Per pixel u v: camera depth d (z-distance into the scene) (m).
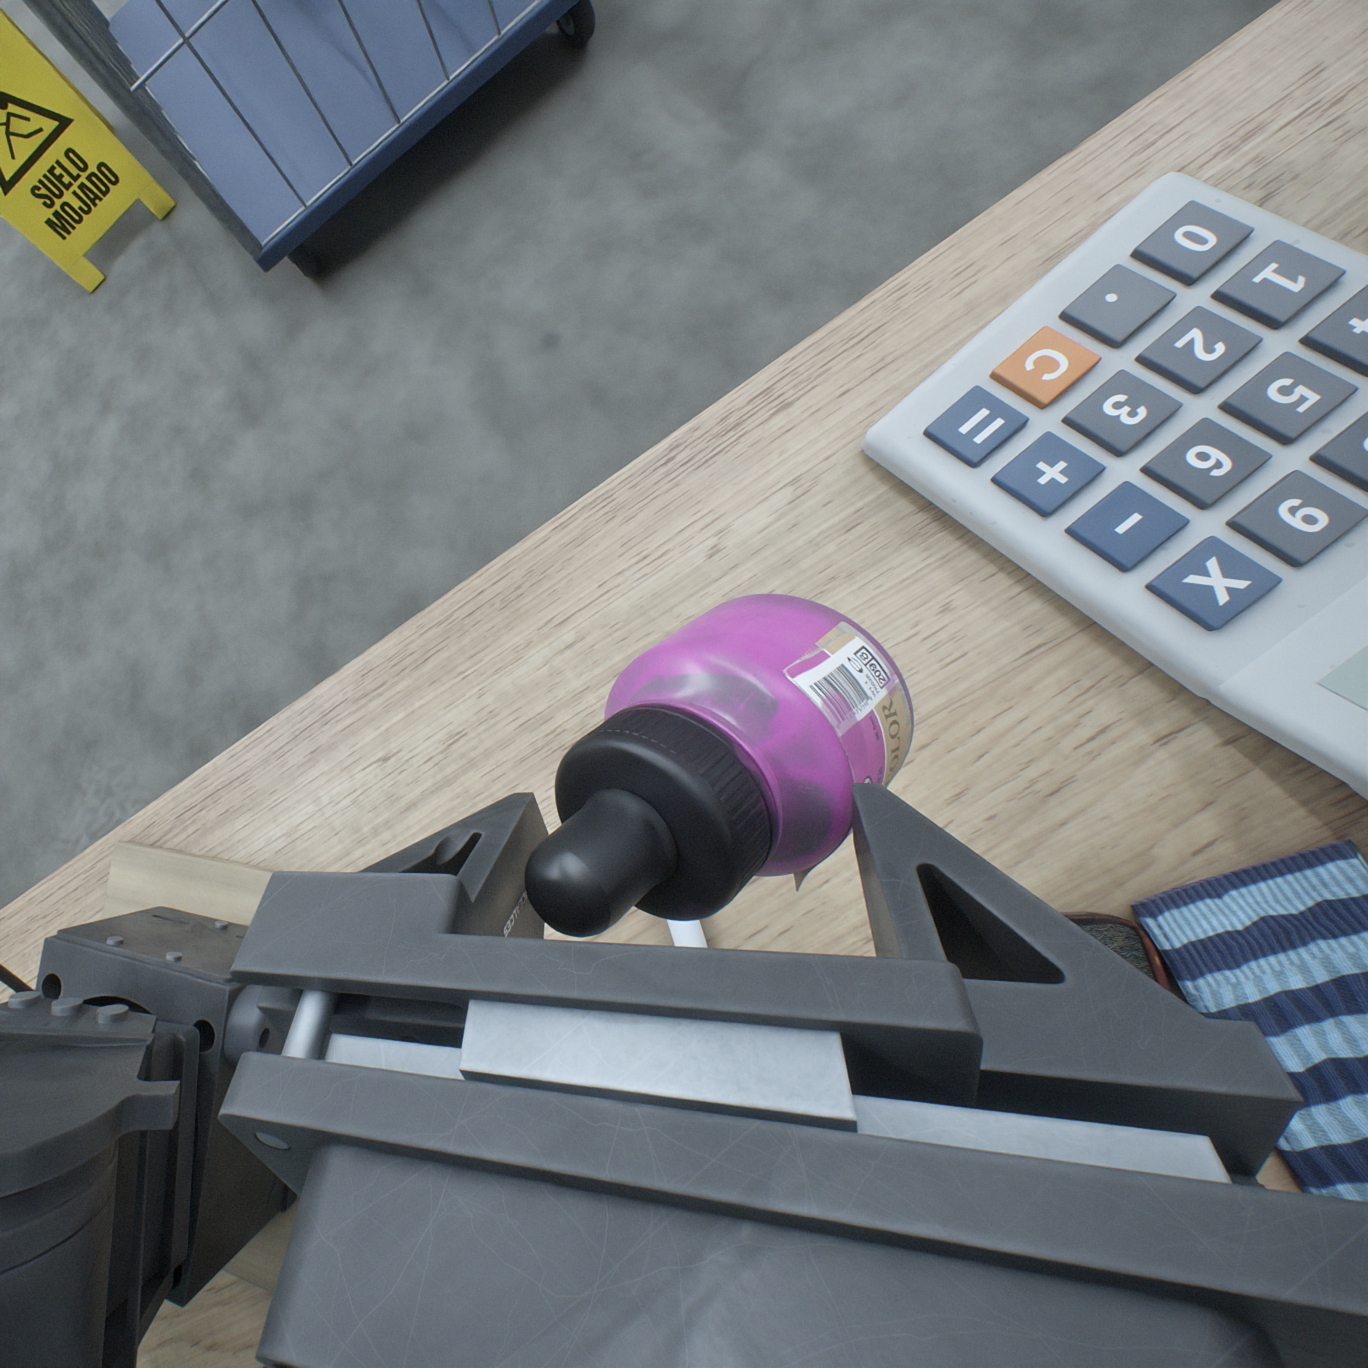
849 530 0.277
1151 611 0.226
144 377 1.506
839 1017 0.075
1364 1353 0.054
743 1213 0.067
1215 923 0.213
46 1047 0.210
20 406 1.636
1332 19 0.254
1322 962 0.204
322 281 1.379
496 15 1.141
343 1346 0.070
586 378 1.135
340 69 1.245
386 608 1.182
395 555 1.196
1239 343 0.229
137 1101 0.180
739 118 1.130
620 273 1.151
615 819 0.123
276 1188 0.282
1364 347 0.217
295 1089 0.088
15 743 1.426
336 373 1.321
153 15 1.479
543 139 1.259
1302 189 0.247
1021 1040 0.088
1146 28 0.943
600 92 1.235
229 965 0.269
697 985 0.082
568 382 1.145
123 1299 0.216
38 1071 0.193
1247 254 0.236
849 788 0.129
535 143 1.263
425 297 1.282
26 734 1.420
